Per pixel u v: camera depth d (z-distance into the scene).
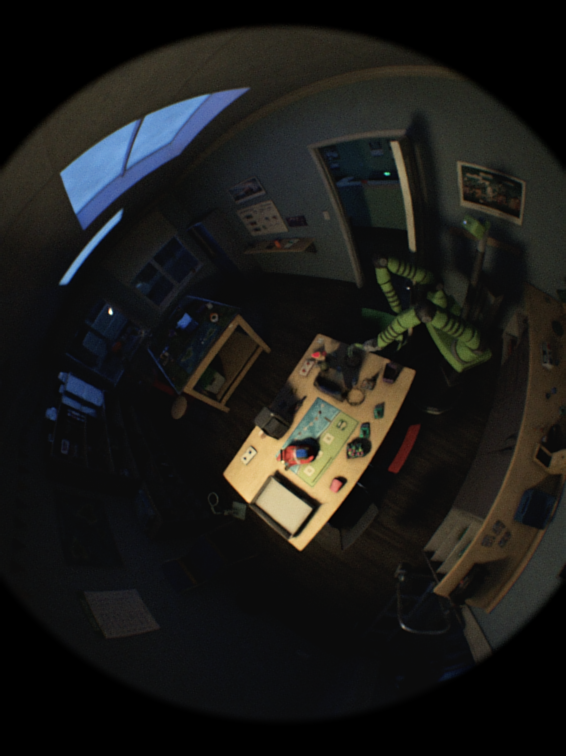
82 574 0.454
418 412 1.754
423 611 0.663
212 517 2.139
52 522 0.606
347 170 3.464
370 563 1.261
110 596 0.468
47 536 0.446
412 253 0.944
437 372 1.589
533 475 0.436
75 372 2.683
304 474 1.302
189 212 3.097
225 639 0.638
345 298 2.829
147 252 2.911
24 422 1.000
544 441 0.448
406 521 1.335
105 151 0.341
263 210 2.318
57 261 0.768
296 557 1.574
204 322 2.509
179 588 1.010
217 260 3.621
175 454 2.958
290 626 1.037
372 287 2.700
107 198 0.849
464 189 0.688
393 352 1.697
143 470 2.440
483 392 1.452
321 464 1.286
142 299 3.340
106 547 0.907
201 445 2.794
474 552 0.459
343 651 0.639
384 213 2.777
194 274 3.872
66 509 0.861
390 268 0.936
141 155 0.742
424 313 0.675
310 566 1.468
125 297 3.052
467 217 0.411
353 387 1.434
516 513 0.405
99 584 0.500
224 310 2.416
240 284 4.116
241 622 0.928
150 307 3.539
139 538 1.334
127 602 0.527
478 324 0.828
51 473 0.942
